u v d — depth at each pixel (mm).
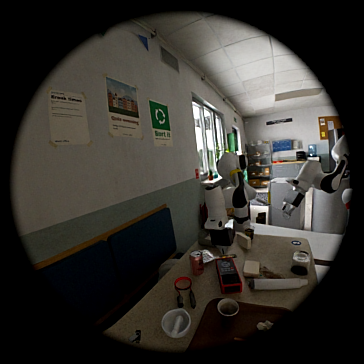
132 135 1116
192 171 1918
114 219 970
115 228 960
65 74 698
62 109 707
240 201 671
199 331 423
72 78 736
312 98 3550
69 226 734
